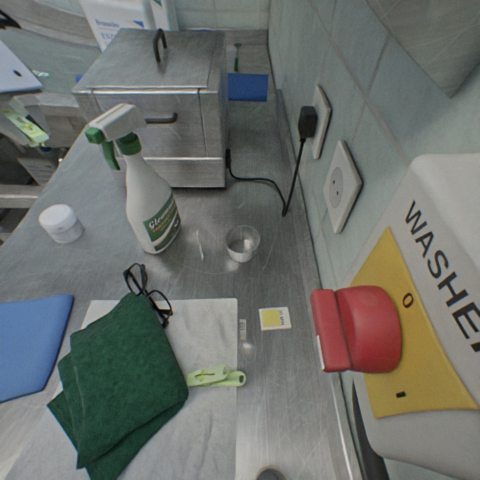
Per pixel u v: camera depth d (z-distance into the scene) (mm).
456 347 89
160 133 539
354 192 294
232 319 462
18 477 354
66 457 356
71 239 556
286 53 777
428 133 188
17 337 438
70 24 1278
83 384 372
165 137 546
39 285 500
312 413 380
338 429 322
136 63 544
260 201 642
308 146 530
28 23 1286
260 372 413
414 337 108
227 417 376
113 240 566
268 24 1264
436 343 96
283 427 370
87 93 477
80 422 361
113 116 353
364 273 153
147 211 461
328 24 404
